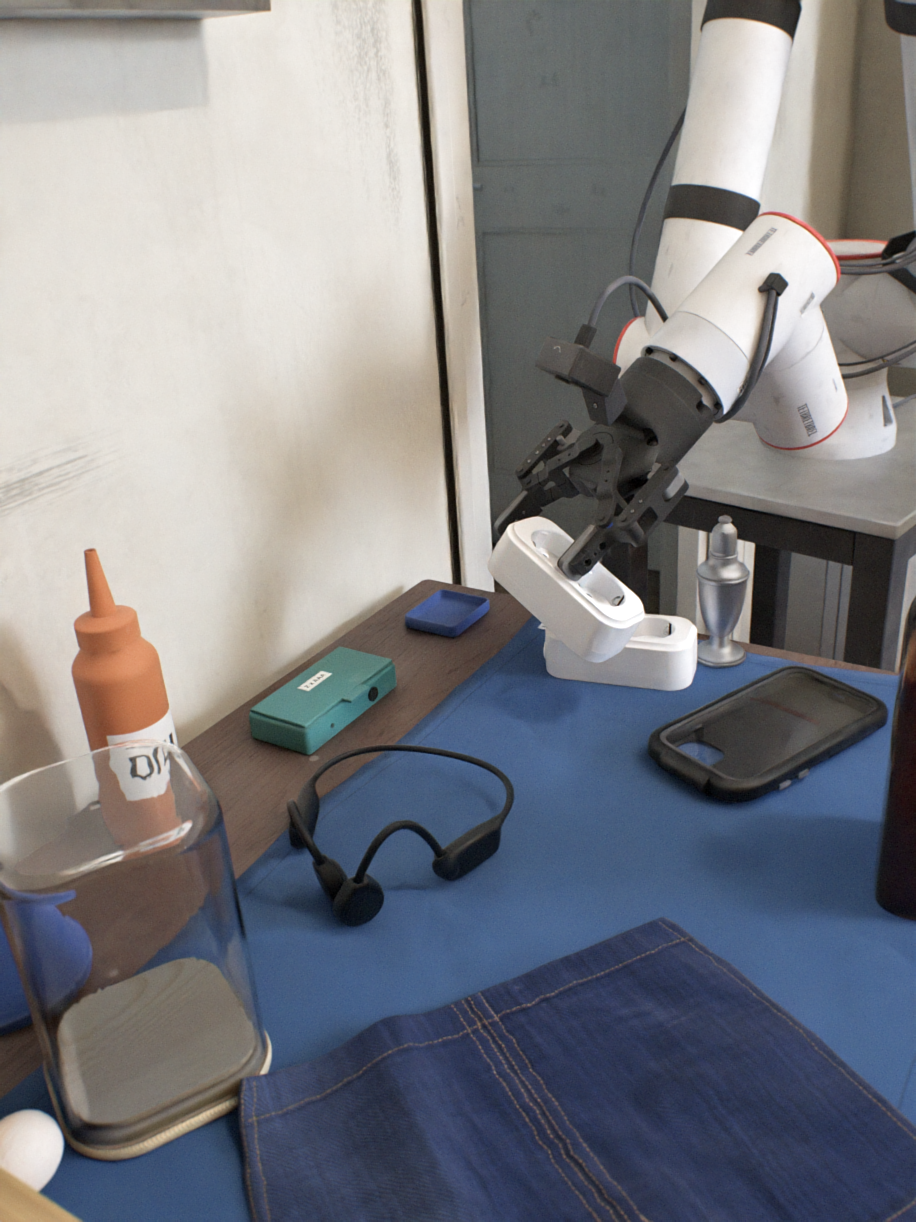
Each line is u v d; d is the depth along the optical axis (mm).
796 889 646
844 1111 505
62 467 726
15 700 728
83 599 761
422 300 1040
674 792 740
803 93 1891
